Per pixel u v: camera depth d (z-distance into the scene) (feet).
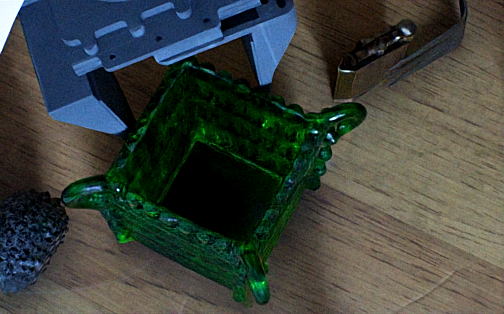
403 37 1.970
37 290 1.972
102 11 1.585
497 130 2.087
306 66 2.123
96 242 2.003
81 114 1.677
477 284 1.989
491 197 2.043
